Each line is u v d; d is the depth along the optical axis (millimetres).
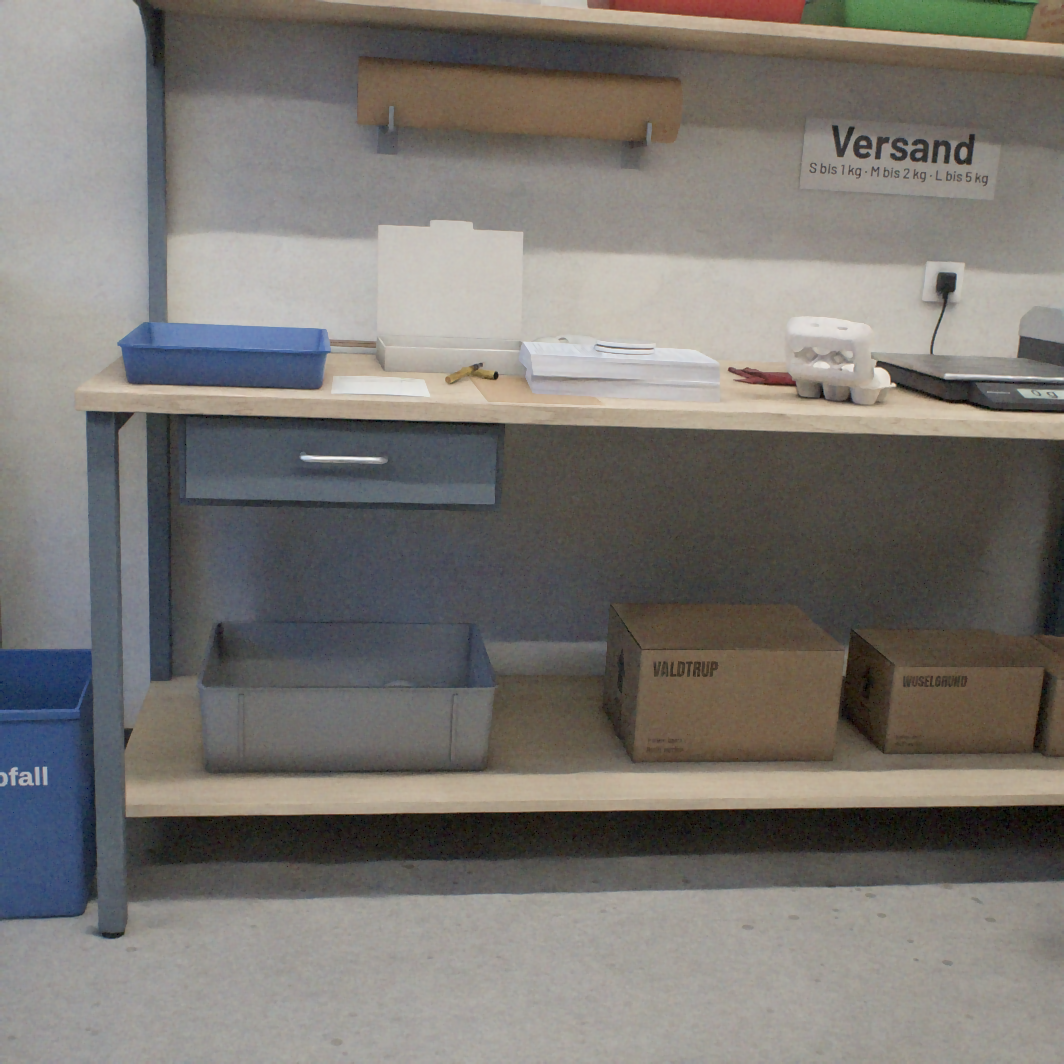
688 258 2731
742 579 2915
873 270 2791
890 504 2921
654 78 2523
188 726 2490
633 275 2724
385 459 1984
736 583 2915
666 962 2158
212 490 1991
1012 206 2799
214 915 2227
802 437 2856
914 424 2085
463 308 2503
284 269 2627
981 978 2160
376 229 2633
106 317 2603
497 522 2808
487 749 2356
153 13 2419
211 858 2417
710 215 2717
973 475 2931
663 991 2076
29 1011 1942
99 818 2086
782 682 2434
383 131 2586
